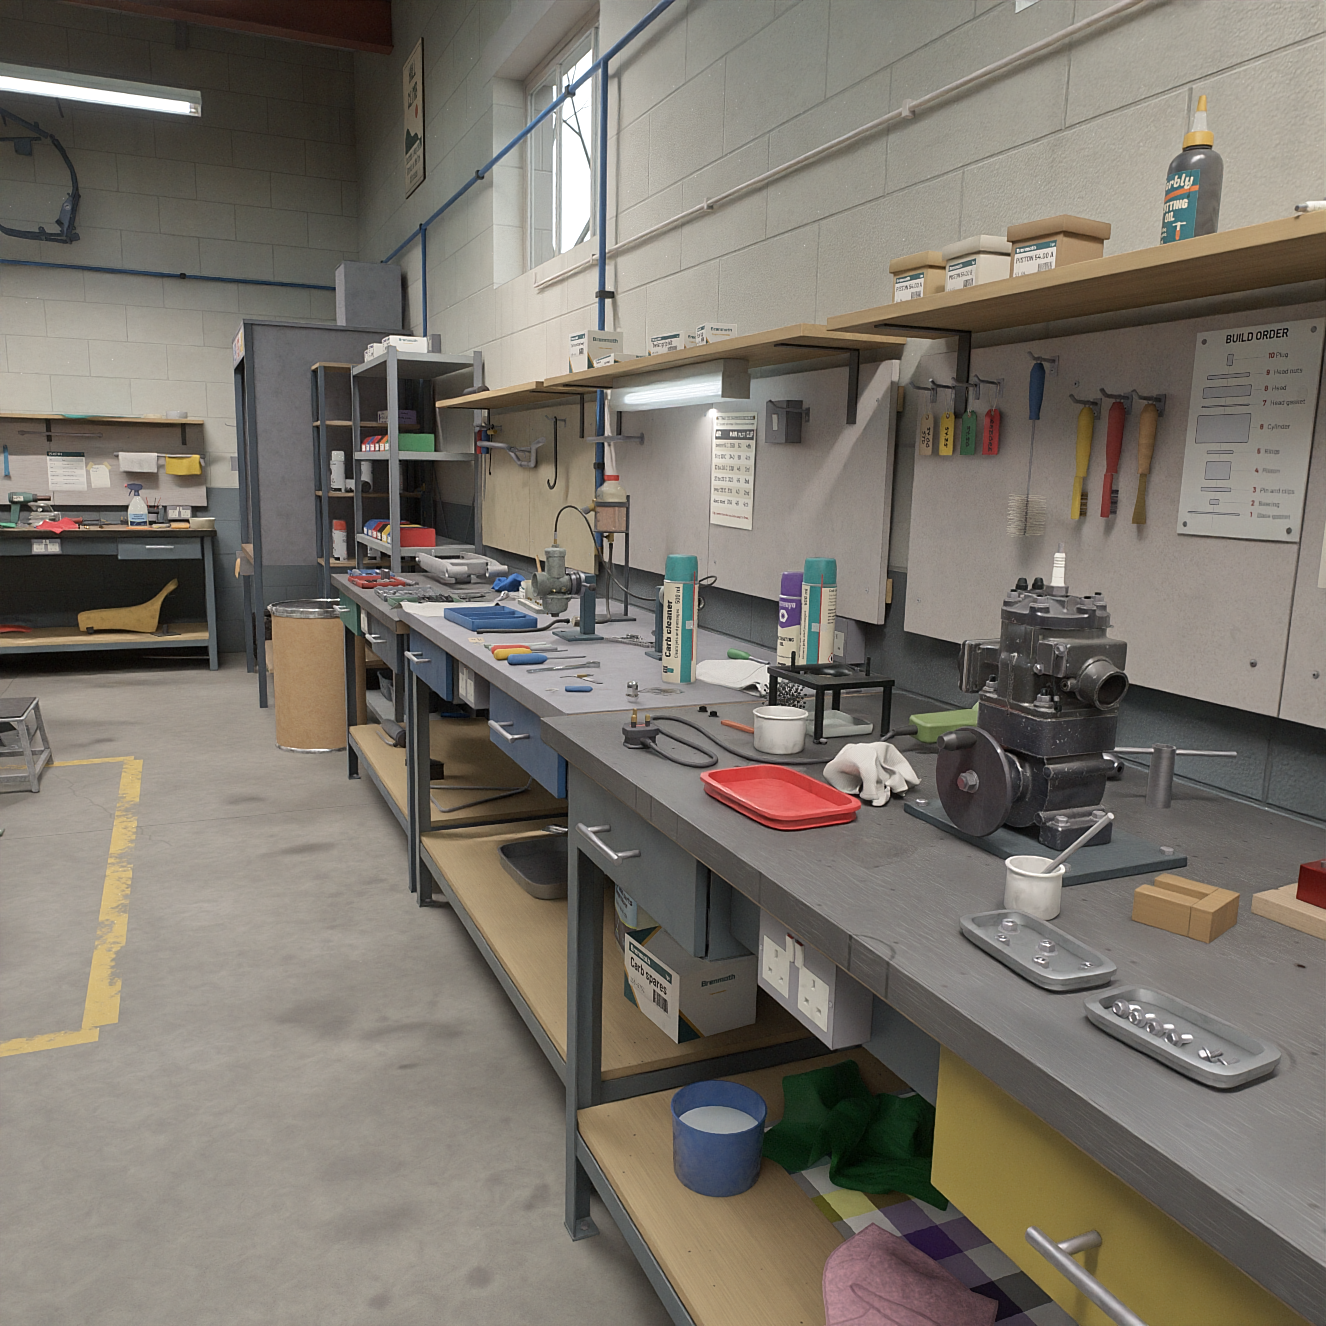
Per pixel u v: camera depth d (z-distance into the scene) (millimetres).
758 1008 2242
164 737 5208
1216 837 1244
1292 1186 629
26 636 6677
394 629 3214
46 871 3491
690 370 2427
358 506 5492
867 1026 1046
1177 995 859
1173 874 1124
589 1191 1918
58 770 4620
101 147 6749
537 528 3957
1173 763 1343
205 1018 2593
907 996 887
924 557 1917
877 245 2055
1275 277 1260
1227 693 1374
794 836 1216
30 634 6756
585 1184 1912
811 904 1025
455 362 4569
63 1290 1737
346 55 7201
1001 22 1727
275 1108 2239
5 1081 2314
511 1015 2639
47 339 6808
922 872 1114
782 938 1111
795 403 2253
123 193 6836
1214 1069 722
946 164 1864
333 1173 2038
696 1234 1574
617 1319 1703
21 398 6806
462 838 3226
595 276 3398
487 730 4554
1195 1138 673
